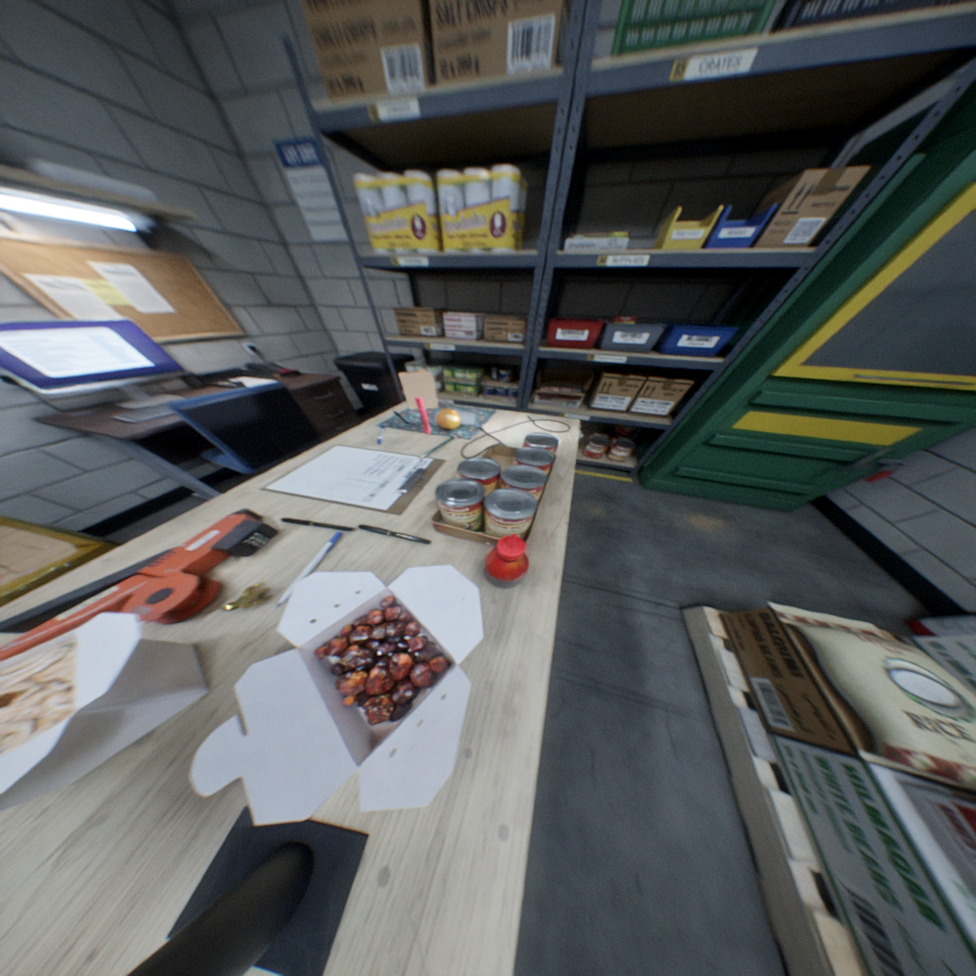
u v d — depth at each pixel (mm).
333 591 263
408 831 175
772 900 532
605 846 595
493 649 269
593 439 1843
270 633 276
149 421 1032
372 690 218
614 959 492
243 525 360
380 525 412
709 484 1601
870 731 514
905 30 559
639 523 1485
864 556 1326
